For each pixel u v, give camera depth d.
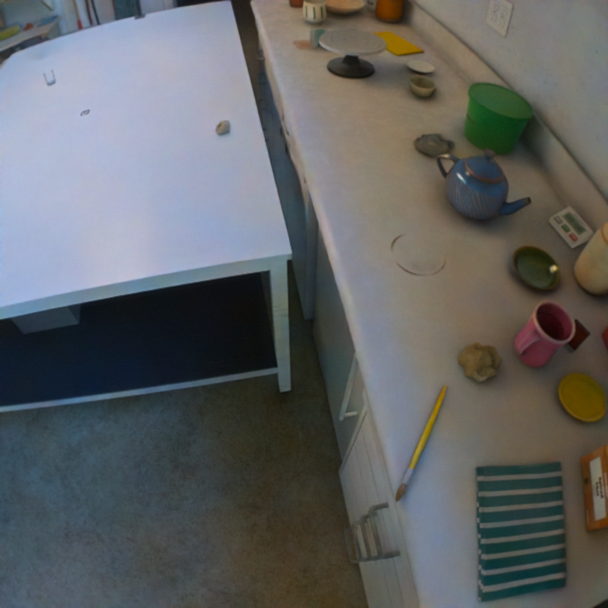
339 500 1.395
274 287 1.058
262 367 1.402
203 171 1.099
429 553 0.534
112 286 0.911
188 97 1.319
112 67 1.503
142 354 1.415
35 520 1.282
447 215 0.875
